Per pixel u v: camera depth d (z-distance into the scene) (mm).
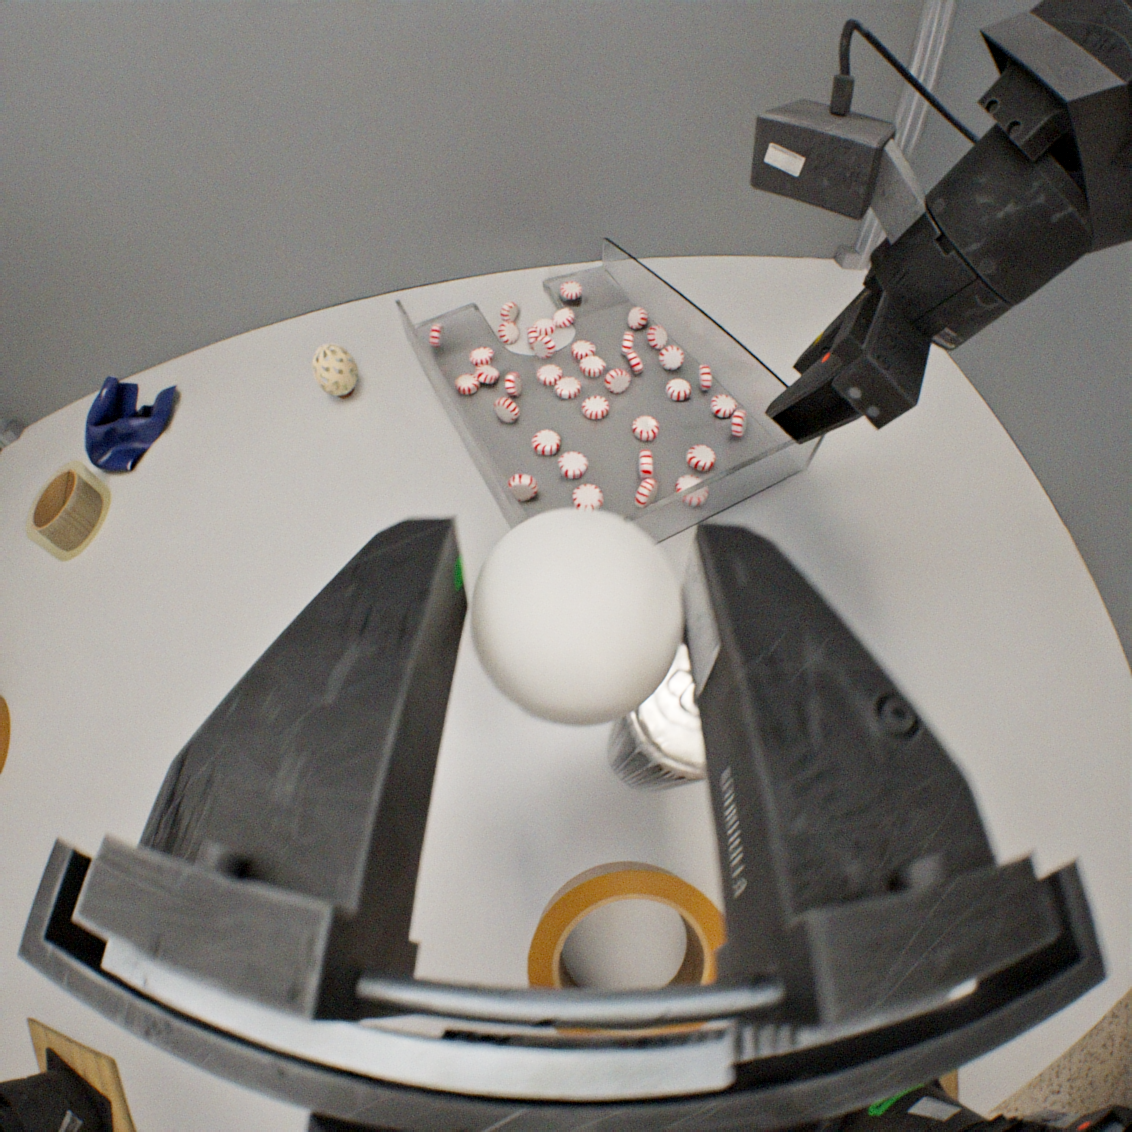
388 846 56
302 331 540
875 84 355
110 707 316
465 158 434
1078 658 299
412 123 386
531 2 290
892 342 148
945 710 295
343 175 418
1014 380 399
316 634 74
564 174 469
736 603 79
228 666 335
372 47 303
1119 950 161
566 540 92
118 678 329
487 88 367
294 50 281
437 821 283
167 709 317
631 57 351
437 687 84
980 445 418
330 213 453
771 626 76
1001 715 287
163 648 342
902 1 248
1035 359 361
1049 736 272
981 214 108
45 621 356
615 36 329
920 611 335
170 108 281
